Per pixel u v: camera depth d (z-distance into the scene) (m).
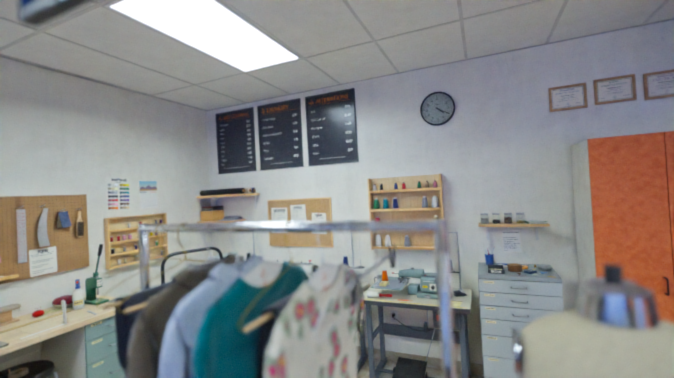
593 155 2.160
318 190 3.527
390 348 3.222
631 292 0.565
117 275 3.053
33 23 0.533
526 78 2.734
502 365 2.416
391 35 2.378
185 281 0.850
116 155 3.104
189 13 1.954
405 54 2.731
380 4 1.973
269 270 0.906
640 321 0.553
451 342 0.679
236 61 2.680
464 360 2.522
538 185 2.705
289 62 2.760
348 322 0.900
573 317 0.625
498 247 2.829
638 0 2.083
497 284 2.425
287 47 2.478
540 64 2.692
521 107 2.750
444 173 3.003
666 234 2.016
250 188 3.751
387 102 3.213
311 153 3.551
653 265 2.042
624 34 2.472
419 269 2.875
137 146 3.300
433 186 2.976
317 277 0.776
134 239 3.152
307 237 3.569
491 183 2.847
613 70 2.500
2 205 2.331
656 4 2.143
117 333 0.909
